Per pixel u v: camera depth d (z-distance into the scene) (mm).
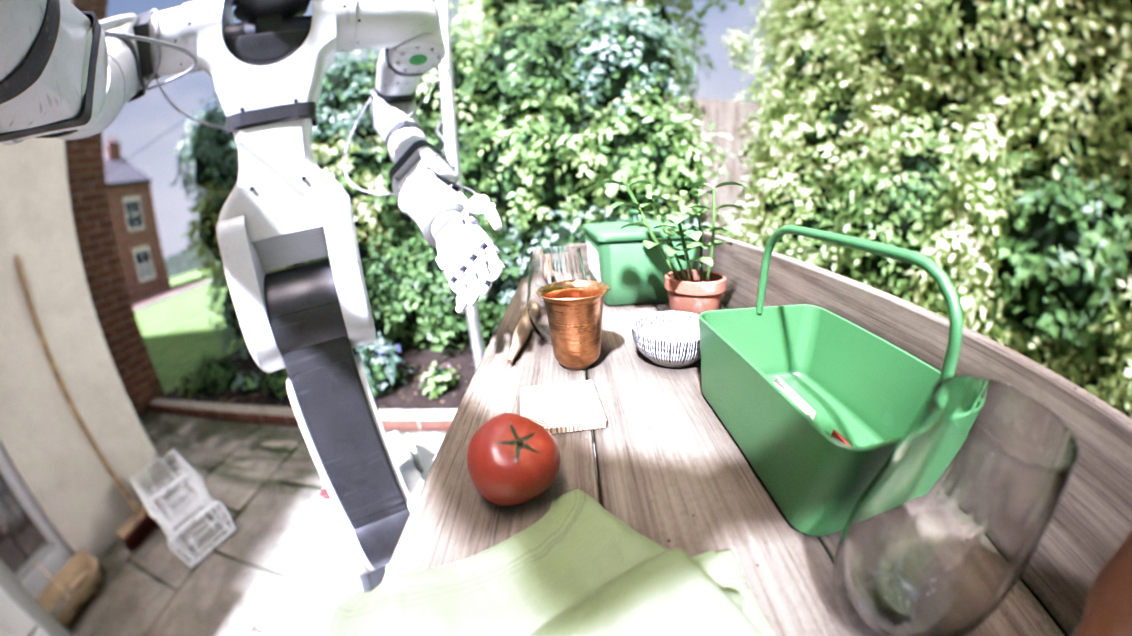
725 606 121
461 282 449
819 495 158
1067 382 81
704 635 113
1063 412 80
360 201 2122
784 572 158
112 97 140
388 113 612
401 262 2232
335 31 335
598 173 2265
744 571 165
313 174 401
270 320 412
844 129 1425
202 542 891
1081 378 401
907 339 215
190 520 818
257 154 344
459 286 443
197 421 1712
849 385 277
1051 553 66
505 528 215
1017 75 472
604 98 2107
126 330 1615
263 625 667
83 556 526
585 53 1963
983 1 451
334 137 2112
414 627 135
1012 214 597
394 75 530
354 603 157
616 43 1938
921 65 888
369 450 518
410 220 2401
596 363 438
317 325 454
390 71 519
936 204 858
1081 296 394
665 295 636
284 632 667
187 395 1918
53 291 604
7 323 385
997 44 494
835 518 159
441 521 221
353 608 151
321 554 615
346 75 1911
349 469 499
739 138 2571
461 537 208
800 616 130
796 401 299
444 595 159
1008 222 633
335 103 1971
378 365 1917
